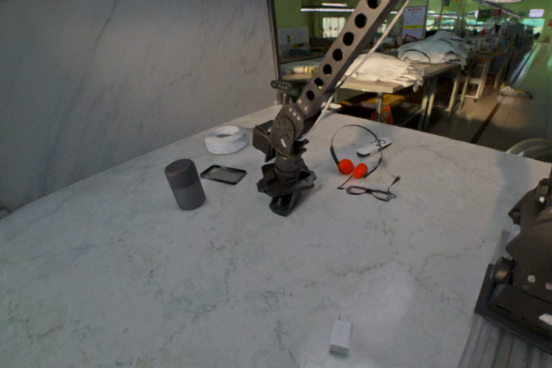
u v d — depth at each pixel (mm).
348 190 621
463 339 292
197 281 429
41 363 304
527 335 258
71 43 684
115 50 781
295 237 503
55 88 696
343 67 324
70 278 449
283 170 514
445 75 3657
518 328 267
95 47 735
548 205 206
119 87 835
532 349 248
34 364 302
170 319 367
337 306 364
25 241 561
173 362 309
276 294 394
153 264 471
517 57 8788
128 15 767
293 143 476
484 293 318
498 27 8125
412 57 2235
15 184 695
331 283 401
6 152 653
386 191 603
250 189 676
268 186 554
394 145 820
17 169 688
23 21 578
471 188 571
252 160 828
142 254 498
